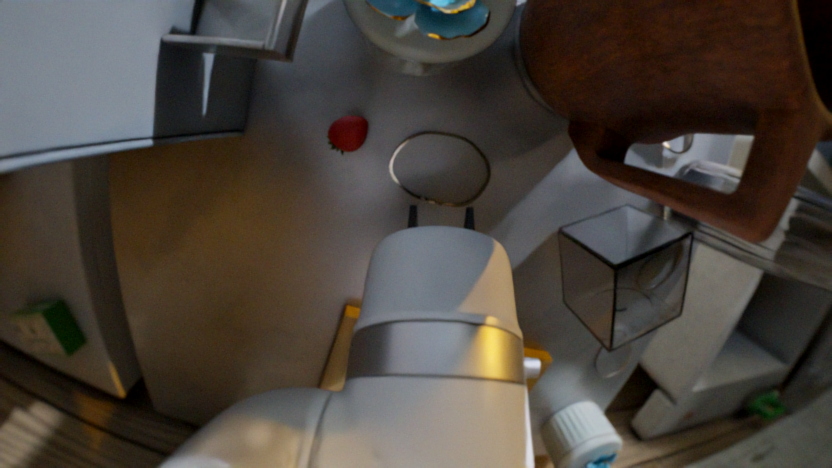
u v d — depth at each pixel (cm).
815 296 46.9
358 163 20.8
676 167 23.6
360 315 13.2
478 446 7.7
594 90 12.4
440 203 21.9
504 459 7.7
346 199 21.5
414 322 10.4
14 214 17.6
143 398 30.9
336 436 7.9
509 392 9.4
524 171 22.2
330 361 24.0
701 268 41.8
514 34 18.4
